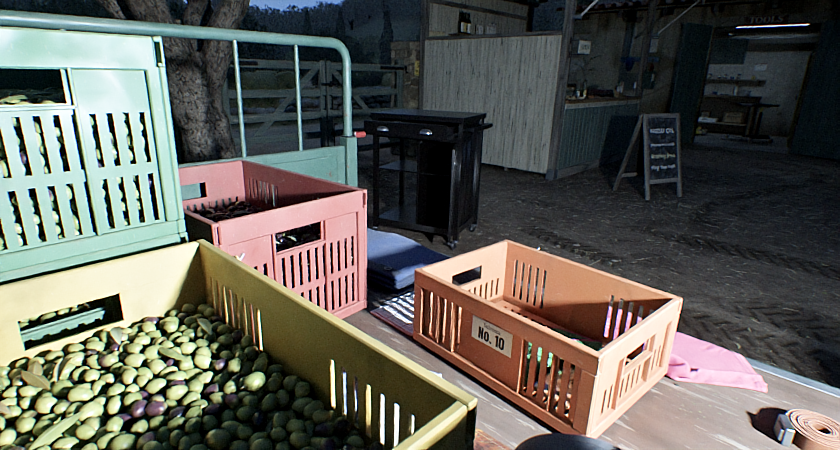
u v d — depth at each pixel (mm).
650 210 4404
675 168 4884
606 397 747
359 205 1039
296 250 934
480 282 1094
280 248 1034
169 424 468
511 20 8007
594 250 3348
